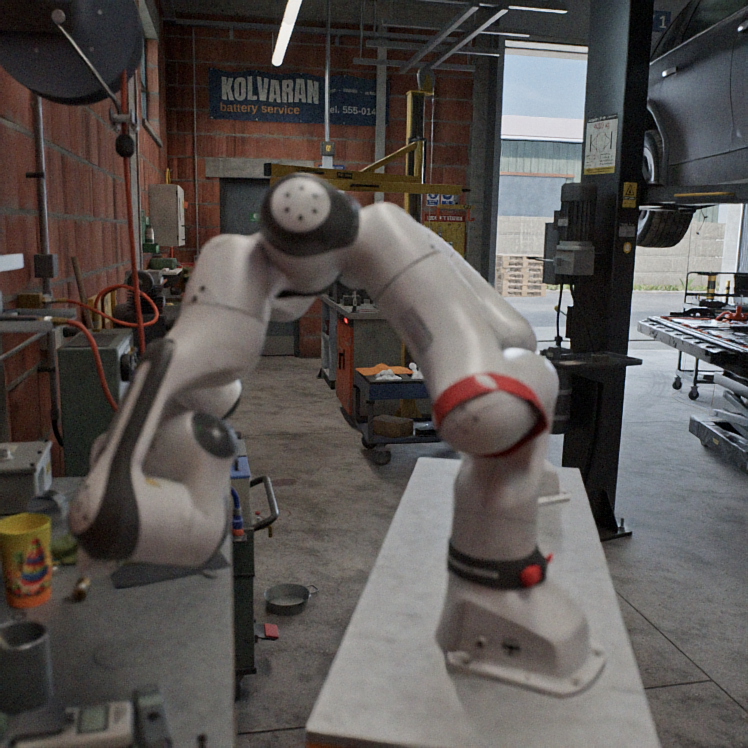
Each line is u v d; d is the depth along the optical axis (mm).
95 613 1111
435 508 1469
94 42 1696
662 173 4504
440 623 984
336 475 4514
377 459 4704
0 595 1157
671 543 3577
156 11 6781
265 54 7978
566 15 8203
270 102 8053
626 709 845
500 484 913
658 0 8370
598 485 3682
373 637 992
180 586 1204
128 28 1704
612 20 3357
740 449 4479
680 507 4064
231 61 7925
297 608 2847
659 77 4651
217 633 1064
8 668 857
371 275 933
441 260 927
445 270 920
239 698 2324
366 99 8241
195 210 8146
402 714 831
